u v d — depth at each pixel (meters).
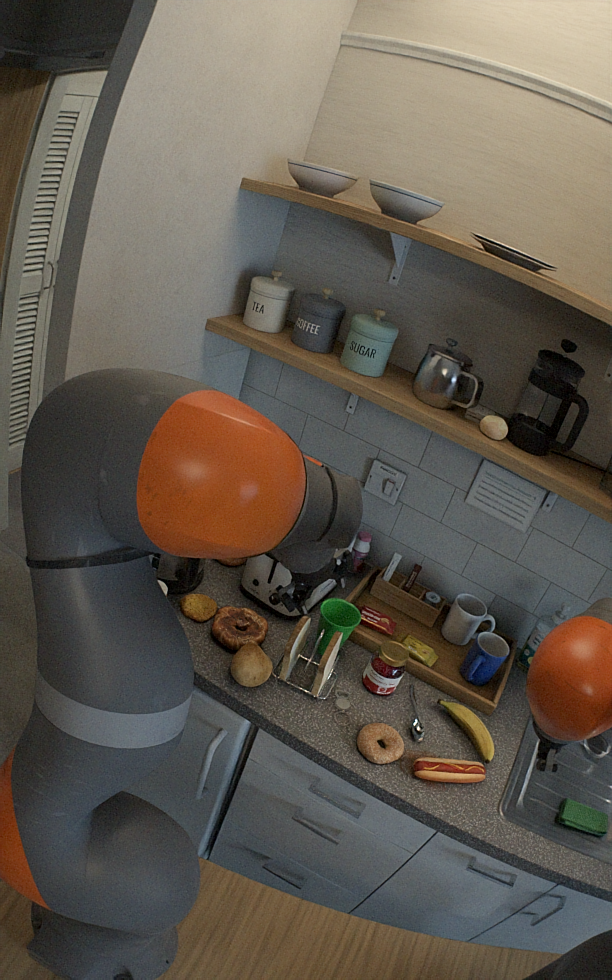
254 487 0.396
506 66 0.887
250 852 1.325
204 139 0.927
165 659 0.448
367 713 1.114
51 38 1.372
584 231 1.000
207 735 1.165
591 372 1.108
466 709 1.130
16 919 0.662
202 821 1.331
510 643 1.372
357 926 0.832
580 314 1.075
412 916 1.138
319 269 1.318
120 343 1.049
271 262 1.352
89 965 0.543
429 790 0.986
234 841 1.337
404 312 1.262
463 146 1.046
